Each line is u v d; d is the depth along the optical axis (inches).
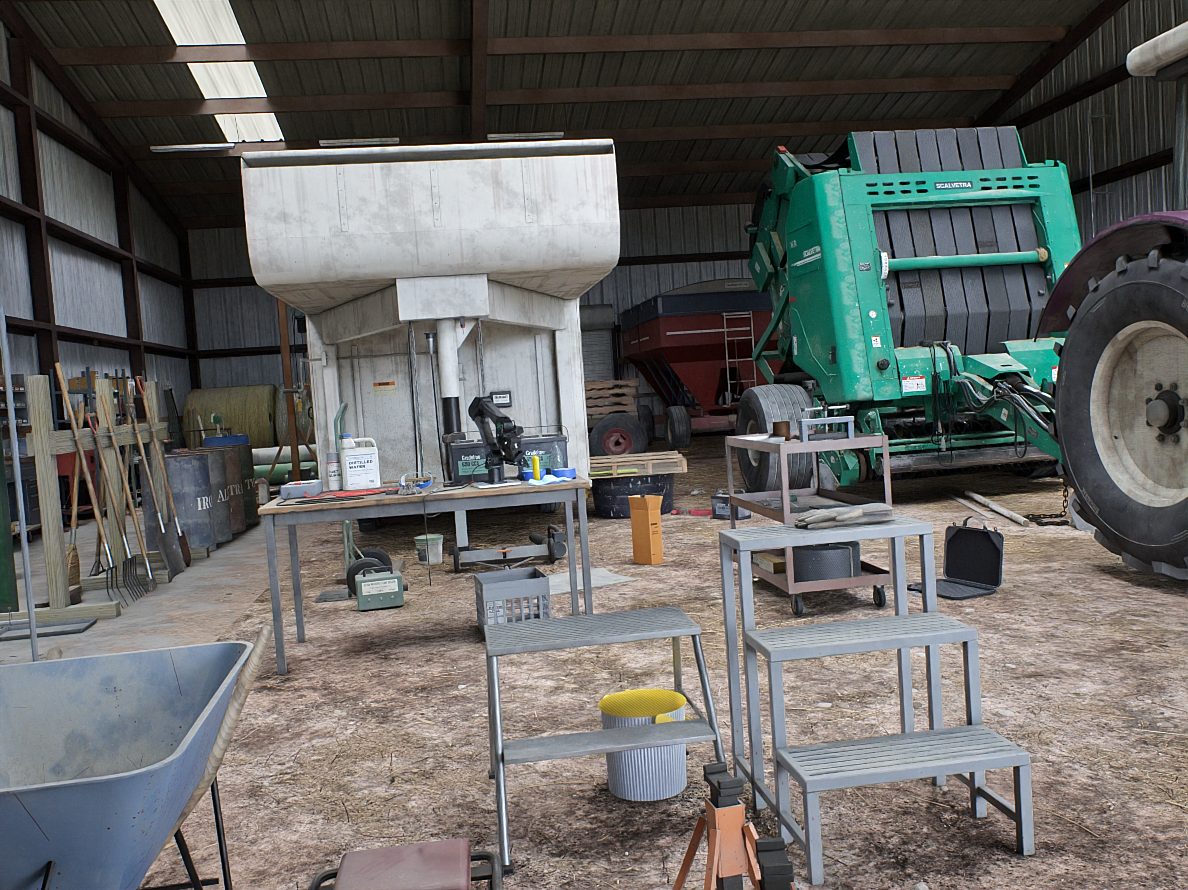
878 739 101.41
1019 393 304.29
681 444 646.87
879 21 595.49
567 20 563.87
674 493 429.99
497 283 249.70
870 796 111.40
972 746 97.83
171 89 595.47
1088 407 213.80
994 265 349.73
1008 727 129.36
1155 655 155.44
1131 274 194.74
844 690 148.98
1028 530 276.10
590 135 700.87
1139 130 567.91
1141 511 198.63
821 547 201.28
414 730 144.47
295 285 228.95
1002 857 95.68
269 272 218.80
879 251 346.11
